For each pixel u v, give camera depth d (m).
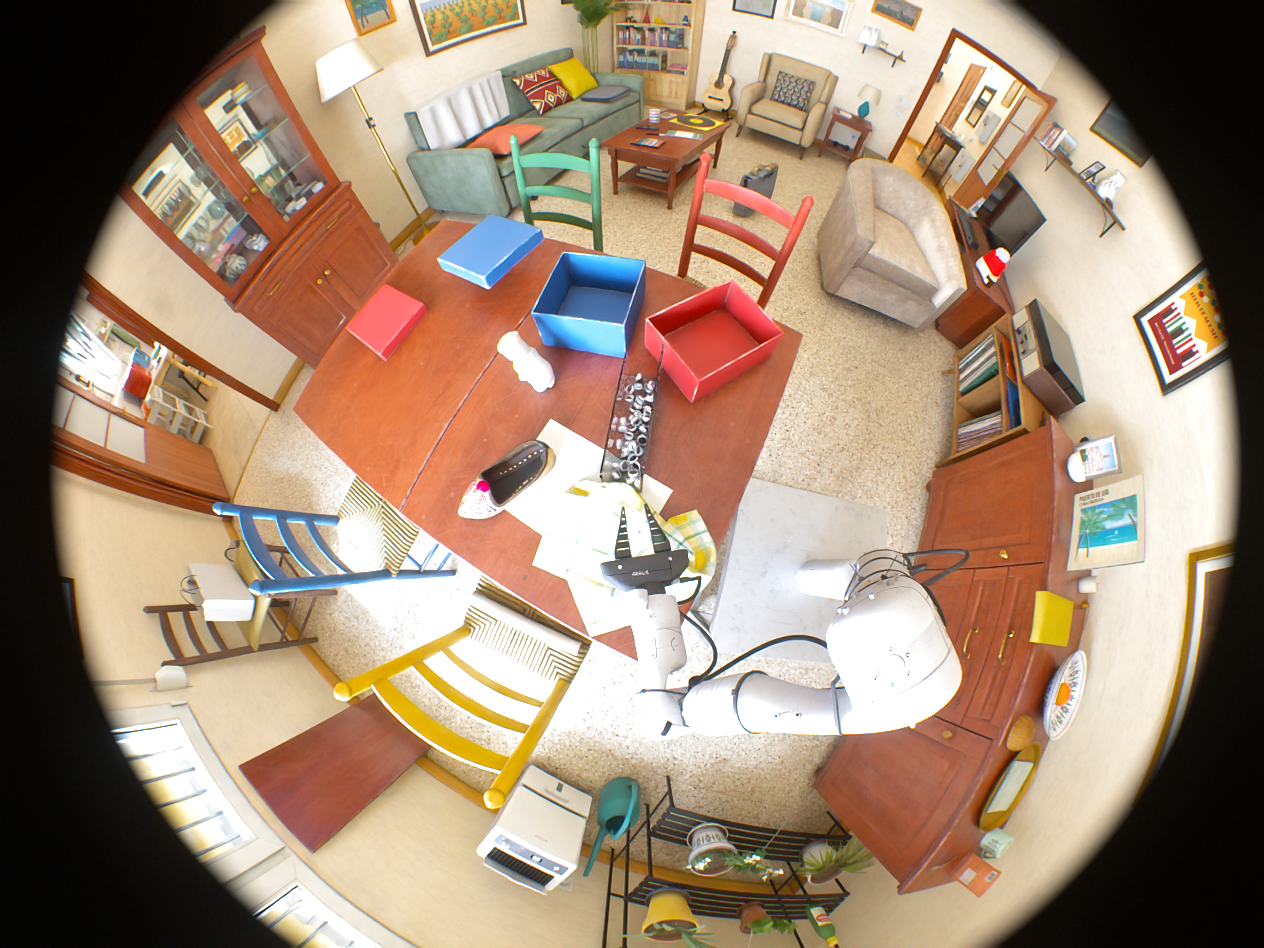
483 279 0.671
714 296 0.724
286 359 1.463
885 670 0.167
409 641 1.229
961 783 0.442
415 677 1.183
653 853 0.968
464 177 1.523
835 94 1.836
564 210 1.945
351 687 0.389
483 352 0.751
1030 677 0.456
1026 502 0.747
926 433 1.555
